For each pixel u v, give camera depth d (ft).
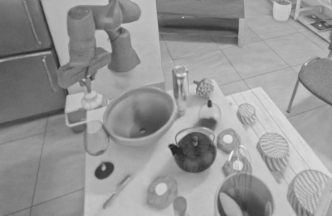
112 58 4.962
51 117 7.584
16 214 5.396
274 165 3.661
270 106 4.848
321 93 6.646
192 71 9.550
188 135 3.392
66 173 6.164
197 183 3.147
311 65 7.384
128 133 3.702
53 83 7.131
